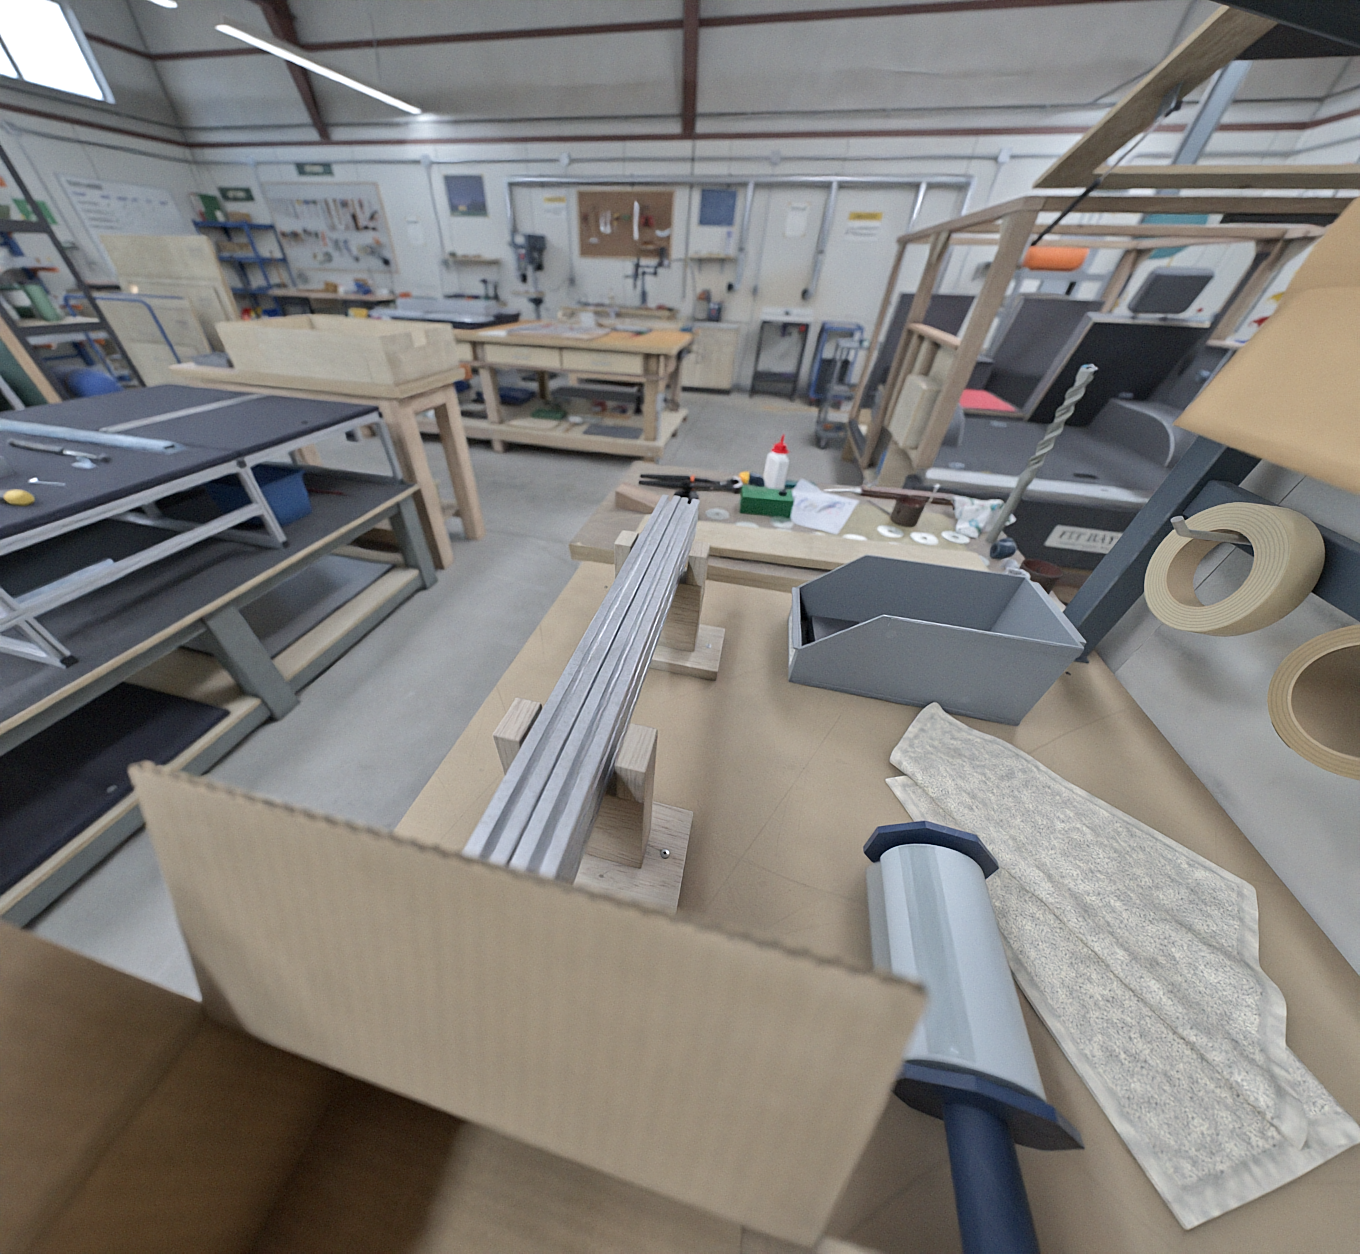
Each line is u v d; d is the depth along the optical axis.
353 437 1.866
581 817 0.257
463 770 0.464
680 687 0.564
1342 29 0.304
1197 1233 0.250
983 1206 0.221
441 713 1.636
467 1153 0.260
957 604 0.601
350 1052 0.172
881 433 2.833
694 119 4.747
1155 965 0.336
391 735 1.554
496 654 1.890
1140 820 0.442
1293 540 0.366
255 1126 0.223
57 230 5.155
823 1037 0.118
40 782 1.225
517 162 5.363
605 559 0.852
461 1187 0.250
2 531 0.938
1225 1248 0.246
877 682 0.542
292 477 1.621
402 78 5.172
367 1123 0.268
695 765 0.476
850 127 4.554
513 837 0.239
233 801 0.142
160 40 5.513
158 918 1.109
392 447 1.907
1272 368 0.215
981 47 4.075
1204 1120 0.281
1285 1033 0.318
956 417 2.201
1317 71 3.738
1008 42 4.024
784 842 0.415
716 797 0.448
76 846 1.121
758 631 0.657
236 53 5.402
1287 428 0.202
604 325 3.832
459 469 2.386
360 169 5.793
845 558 0.780
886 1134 0.275
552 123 5.086
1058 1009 0.322
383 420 1.837
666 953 0.121
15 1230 0.142
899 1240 0.245
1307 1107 0.283
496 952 0.136
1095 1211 0.255
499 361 3.371
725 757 0.485
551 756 0.279
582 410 4.180
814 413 5.305
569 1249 0.235
